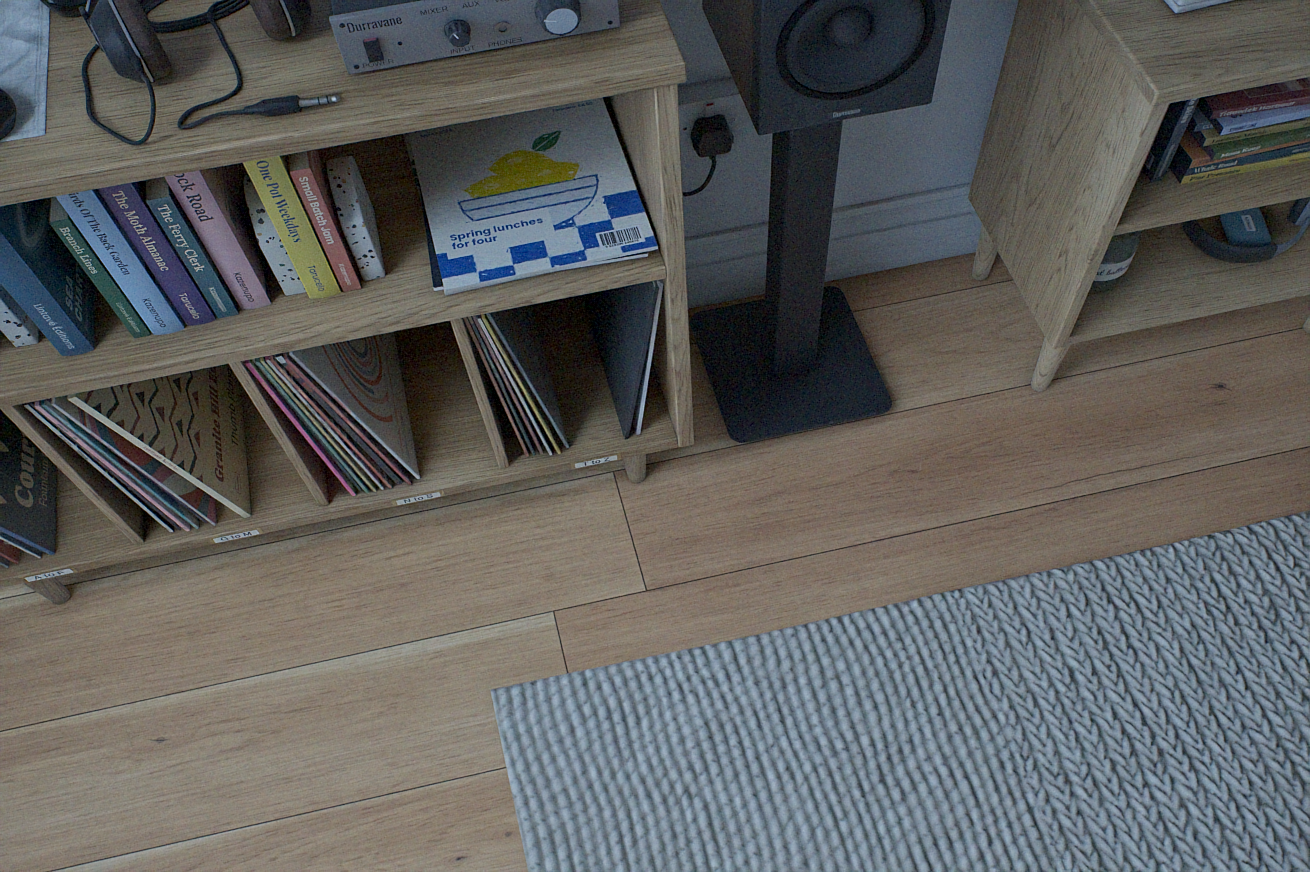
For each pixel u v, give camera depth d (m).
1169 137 1.358
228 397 1.548
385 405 1.476
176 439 1.380
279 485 1.510
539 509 1.659
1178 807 1.397
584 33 1.014
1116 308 1.599
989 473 1.662
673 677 1.509
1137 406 1.712
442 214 1.250
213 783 1.467
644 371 1.419
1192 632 1.516
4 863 1.424
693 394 1.754
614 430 1.536
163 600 1.605
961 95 1.599
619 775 1.443
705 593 1.580
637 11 1.027
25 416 1.224
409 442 1.515
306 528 1.657
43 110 0.986
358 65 0.983
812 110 1.185
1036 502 1.634
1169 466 1.657
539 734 1.476
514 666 1.534
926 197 1.750
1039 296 1.584
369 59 0.974
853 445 1.695
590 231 1.229
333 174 1.151
